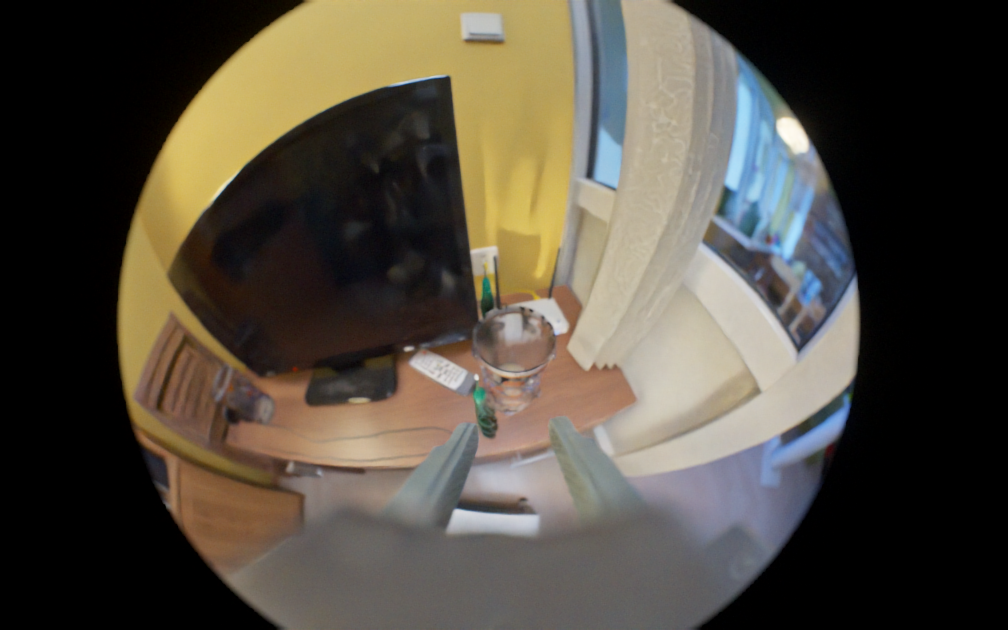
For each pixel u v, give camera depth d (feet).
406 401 1.356
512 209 1.555
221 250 0.417
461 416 1.279
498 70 0.667
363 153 0.491
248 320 0.776
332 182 0.525
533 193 1.470
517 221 1.648
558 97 0.846
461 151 1.125
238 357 0.942
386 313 1.089
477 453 1.113
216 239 0.362
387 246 0.808
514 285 2.201
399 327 1.194
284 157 0.352
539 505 1.955
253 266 0.589
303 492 1.777
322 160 0.443
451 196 0.714
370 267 0.857
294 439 1.067
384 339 1.241
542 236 1.806
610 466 0.165
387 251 0.825
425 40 0.390
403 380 1.470
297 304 0.857
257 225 0.475
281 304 0.814
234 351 0.882
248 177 0.306
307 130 0.325
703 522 0.958
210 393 0.987
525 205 1.544
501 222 1.629
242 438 0.912
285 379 1.449
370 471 2.263
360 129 0.417
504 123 1.003
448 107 0.443
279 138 0.280
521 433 1.182
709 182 0.362
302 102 0.431
